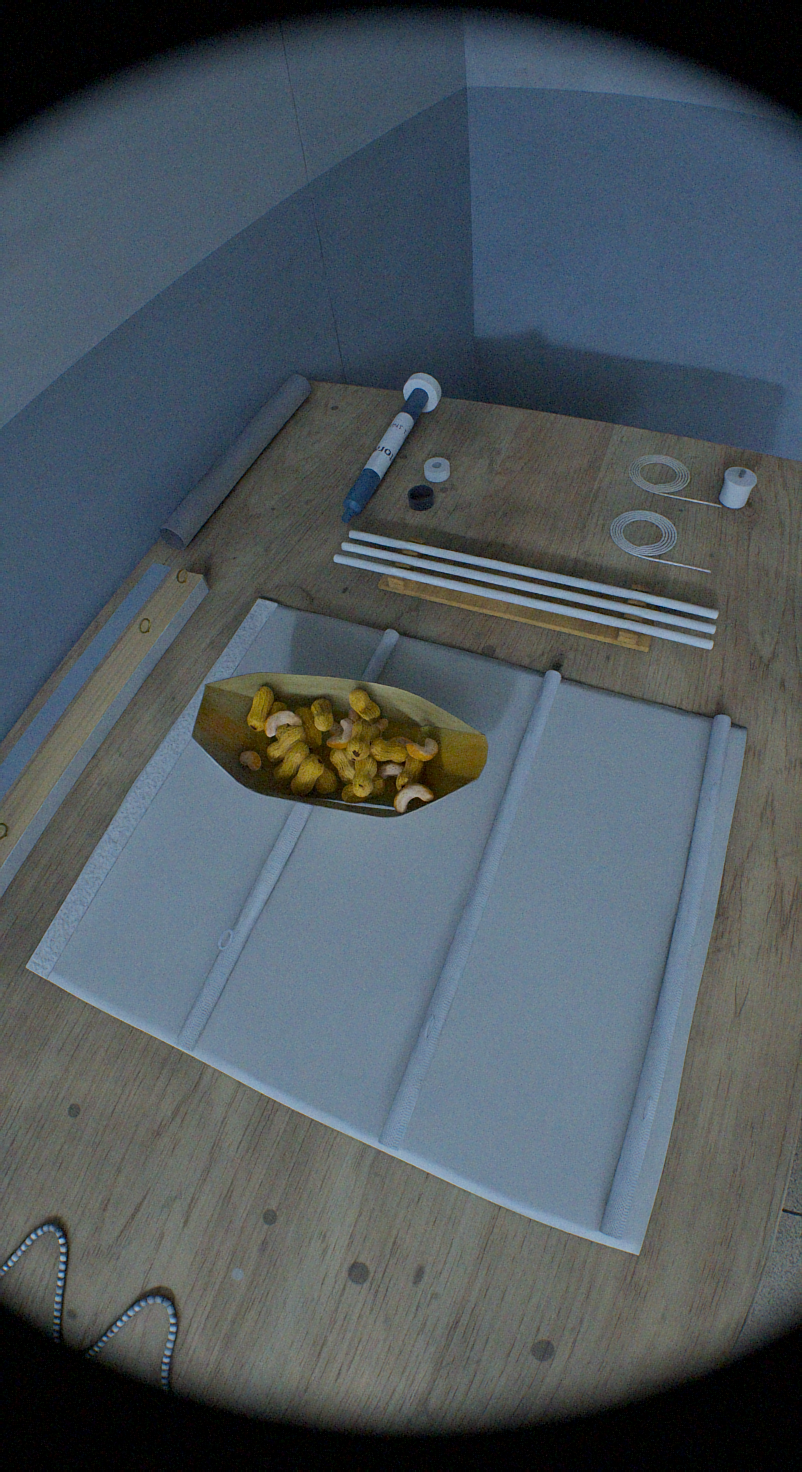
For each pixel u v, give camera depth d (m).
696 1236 0.327
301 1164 0.368
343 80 0.707
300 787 0.468
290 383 0.766
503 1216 0.344
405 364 1.168
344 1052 0.400
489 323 1.441
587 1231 0.334
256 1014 0.417
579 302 1.322
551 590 0.564
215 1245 0.345
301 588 0.621
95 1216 0.356
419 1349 0.309
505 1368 0.299
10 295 0.440
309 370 0.875
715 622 0.555
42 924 0.462
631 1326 0.305
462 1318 0.317
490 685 0.539
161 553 0.667
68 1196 0.363
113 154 0.469
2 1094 0.398
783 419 1.358
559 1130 0.366
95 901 0.467
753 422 1.394
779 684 0.516
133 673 0.559
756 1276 0.310
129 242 0.526
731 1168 0.344
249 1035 0.410
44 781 0.506
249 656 0.579
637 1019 0.394
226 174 0.601
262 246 0.696
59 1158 0.375
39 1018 0.425
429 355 1.262
